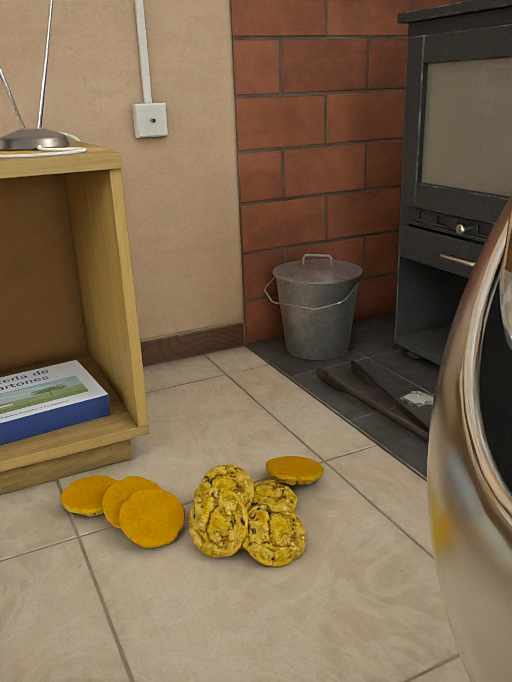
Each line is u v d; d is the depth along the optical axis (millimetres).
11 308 1407
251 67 1514
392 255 1870
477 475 240
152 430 1329
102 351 1353
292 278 1554
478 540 231
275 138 1596
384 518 1034
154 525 993
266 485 1095
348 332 1633
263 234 1664
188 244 1591
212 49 1469
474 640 231
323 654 791
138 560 962
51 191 1368
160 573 935
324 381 1496
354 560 945
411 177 1410
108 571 942
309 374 1545
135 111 1416
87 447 1144
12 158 958
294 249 1719
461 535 245
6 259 1371
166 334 1639
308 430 1306
